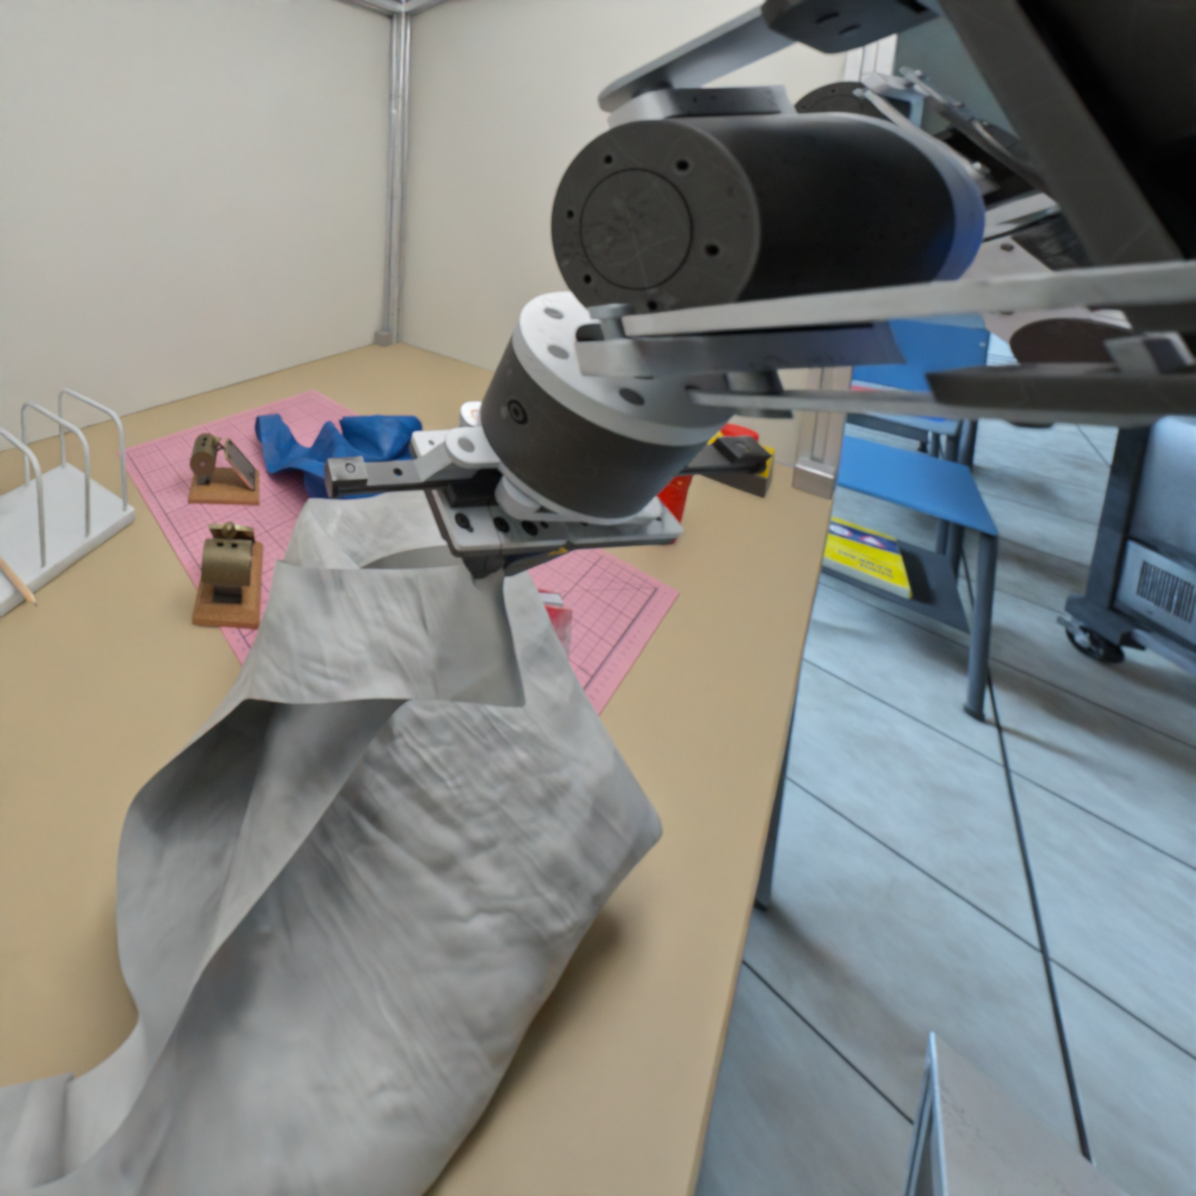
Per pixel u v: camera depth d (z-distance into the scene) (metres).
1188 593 0.999
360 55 1.176
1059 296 0.052
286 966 0.236
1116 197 0.065
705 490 0.652
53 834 0.304
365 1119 0.198
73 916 0.270
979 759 0.923
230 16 0.946
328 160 1.141
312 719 0.273
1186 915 0.723
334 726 0.258
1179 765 0.912
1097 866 0.776
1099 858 0.785
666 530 0.165
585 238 0.129
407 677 0.226
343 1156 0.192
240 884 0.217
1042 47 0.071
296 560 0.345
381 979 0.227
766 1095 0.581
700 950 0.256
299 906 0.253
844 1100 0.577
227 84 0.955
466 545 0.162
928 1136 0.359
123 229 0.851
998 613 1.242
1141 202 0.064
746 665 0.410
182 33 0.887
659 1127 0.208
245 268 1.020
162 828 0.268
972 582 1.341
